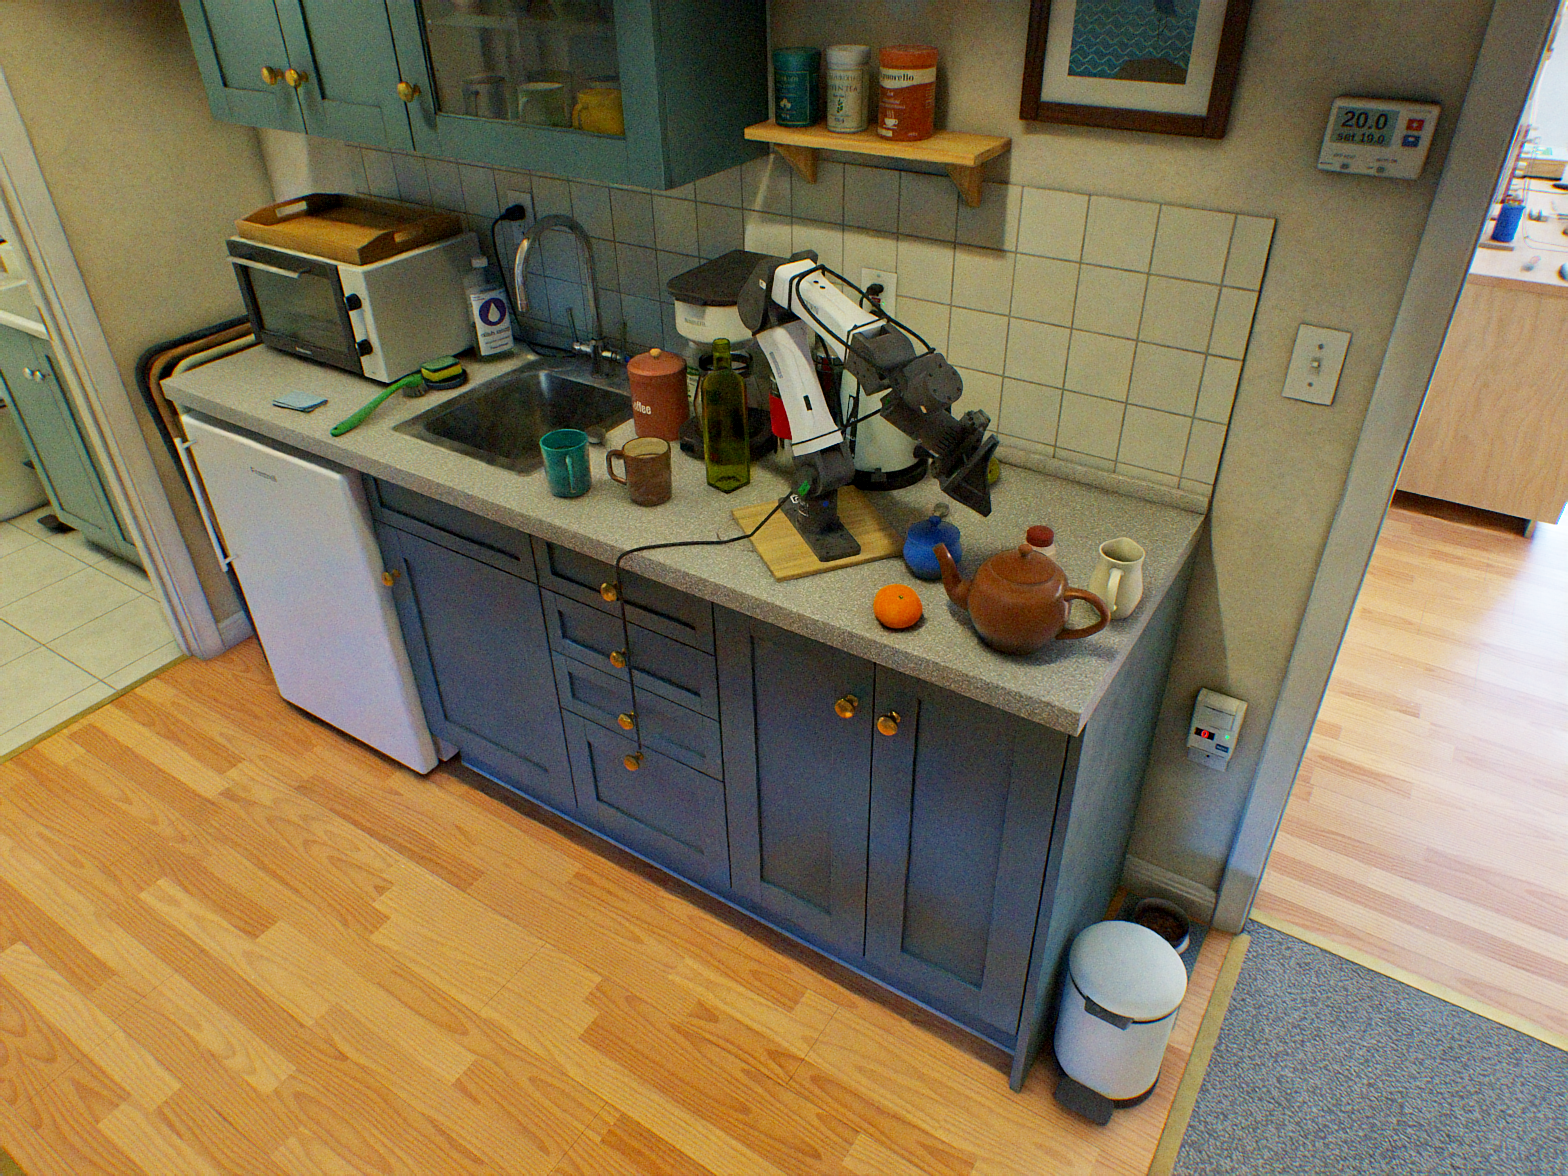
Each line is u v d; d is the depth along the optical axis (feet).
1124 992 5.708
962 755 5.192
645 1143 6.020
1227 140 4.927
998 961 5.750
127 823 8.115
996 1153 5.942
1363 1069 6.318
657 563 5.513
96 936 7.255
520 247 6.538
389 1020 6.689
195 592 9.466
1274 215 4.969
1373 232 4.784
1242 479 5.651
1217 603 6.075
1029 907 5.410
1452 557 10.873
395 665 7.706
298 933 7.249
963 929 5.825
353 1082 6.350
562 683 6.806
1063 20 5.027
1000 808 5.223
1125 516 5.802
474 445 7.326
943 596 5.199
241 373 7.662
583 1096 6.256
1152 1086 6.165
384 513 7.005
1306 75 4.640
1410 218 4.682
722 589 5.333
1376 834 7.827
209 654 9.778
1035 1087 6.258
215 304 8.916
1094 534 5.653
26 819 8.167
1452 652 9.587
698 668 6.004
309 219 7.839
